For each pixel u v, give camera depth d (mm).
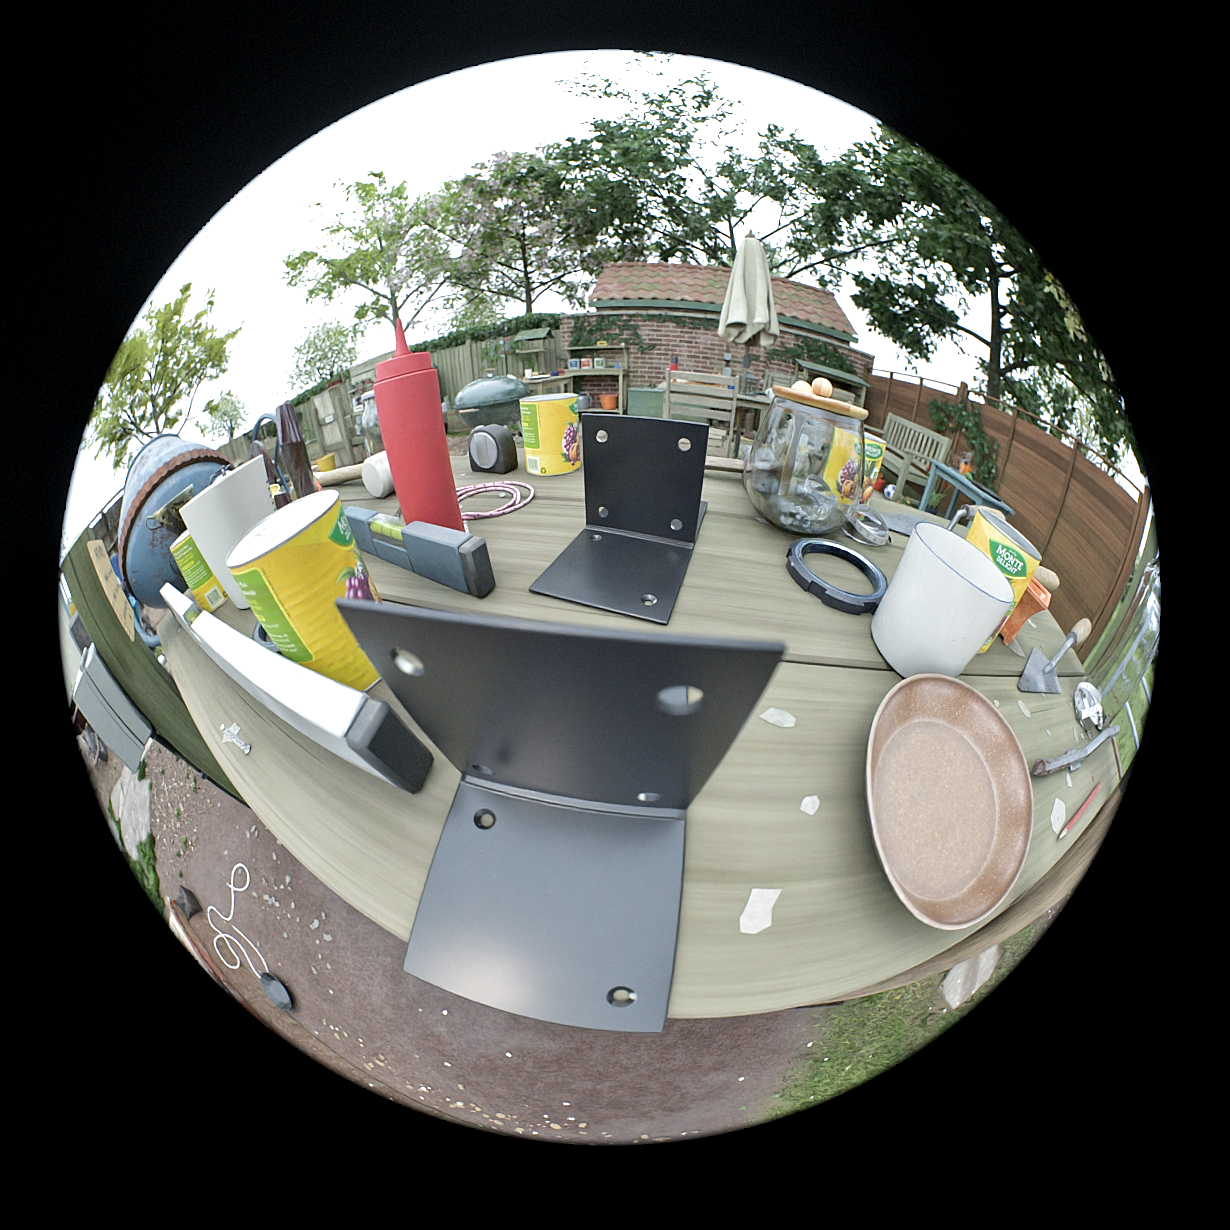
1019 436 960
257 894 307
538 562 260
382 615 61
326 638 130
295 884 416
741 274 1686
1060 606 732
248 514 181
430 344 4602
